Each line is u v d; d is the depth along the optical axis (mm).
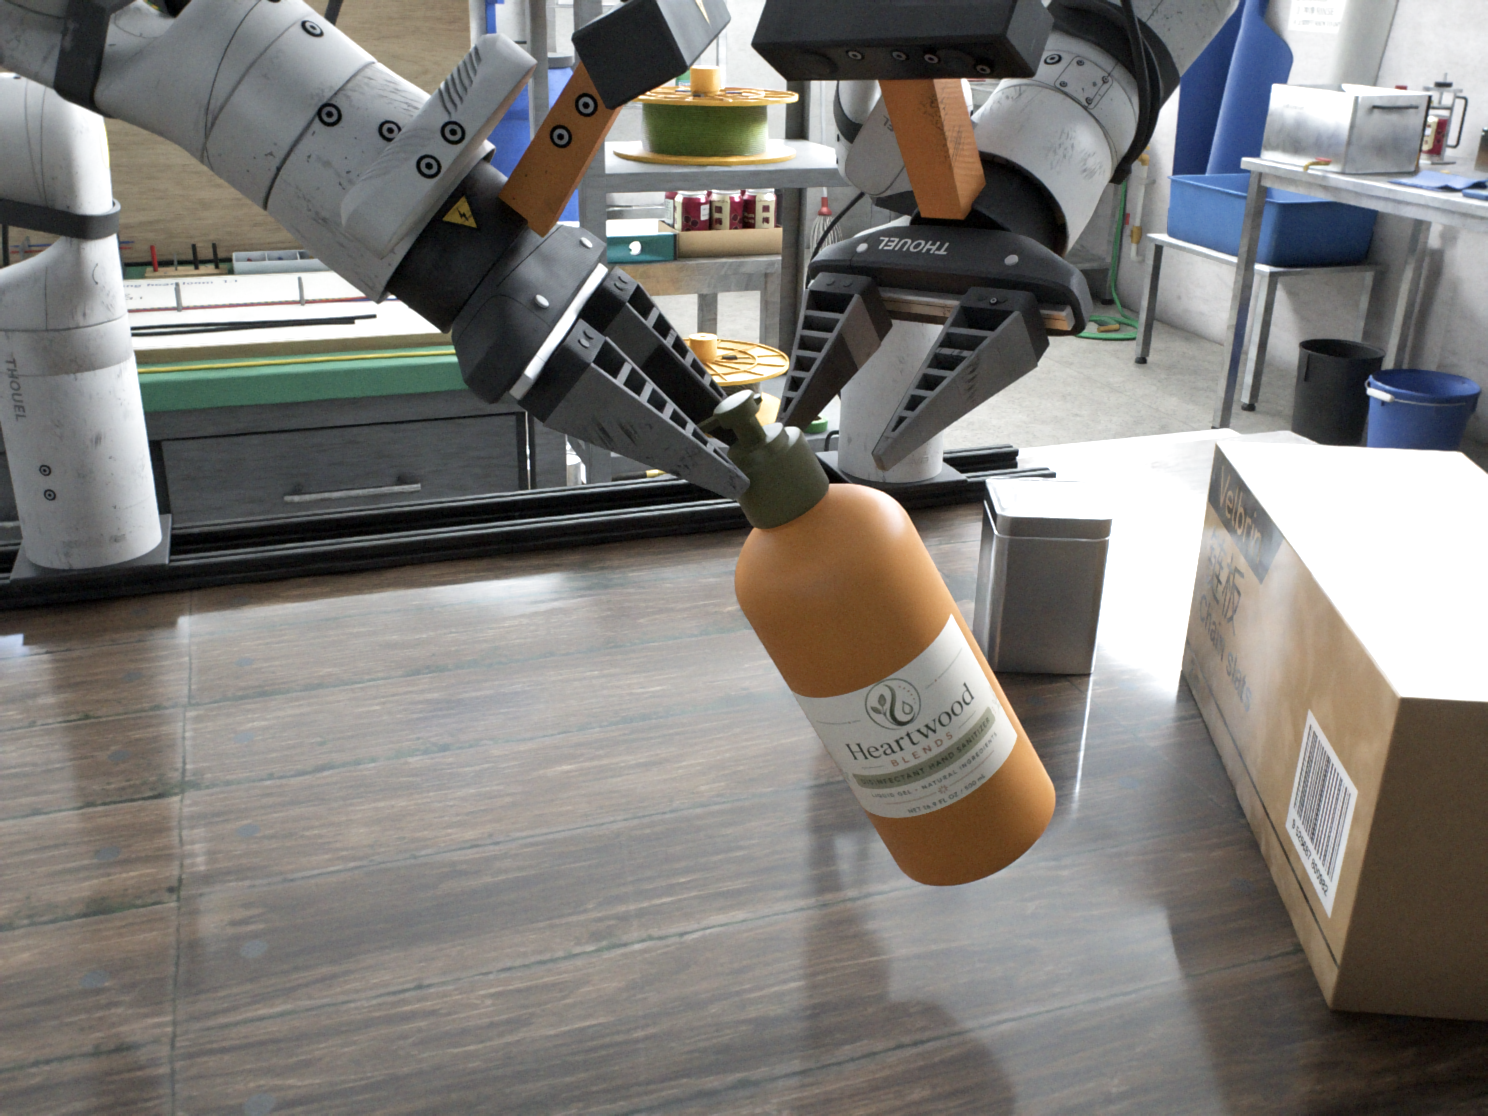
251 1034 600
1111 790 795
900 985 637
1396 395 3732
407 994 625
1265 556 759
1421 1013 623
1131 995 634
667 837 743
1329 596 657
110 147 2186
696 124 2172
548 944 659
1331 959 627
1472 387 3803
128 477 991
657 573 1069
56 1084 571
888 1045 601
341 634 961
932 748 575
